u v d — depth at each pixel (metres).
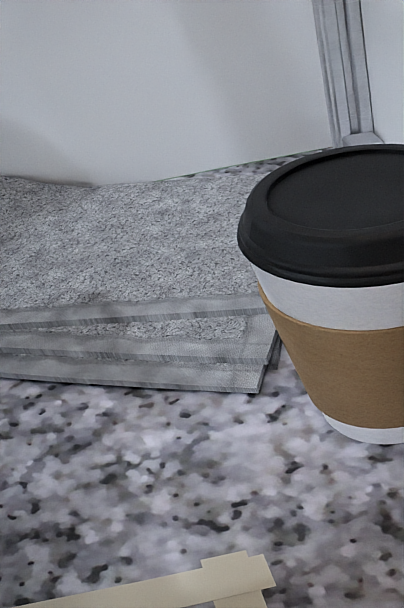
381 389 0.224
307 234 0.189
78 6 0.359
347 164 0.224
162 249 0.344
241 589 0.205
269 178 0.217
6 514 0.229
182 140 0.427
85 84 0.387
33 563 0.211
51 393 0.283
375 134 0.438
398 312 0.200
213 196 0.385
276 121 0.440
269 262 0.196
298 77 0.427
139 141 0.418
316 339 0.210
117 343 0.292
